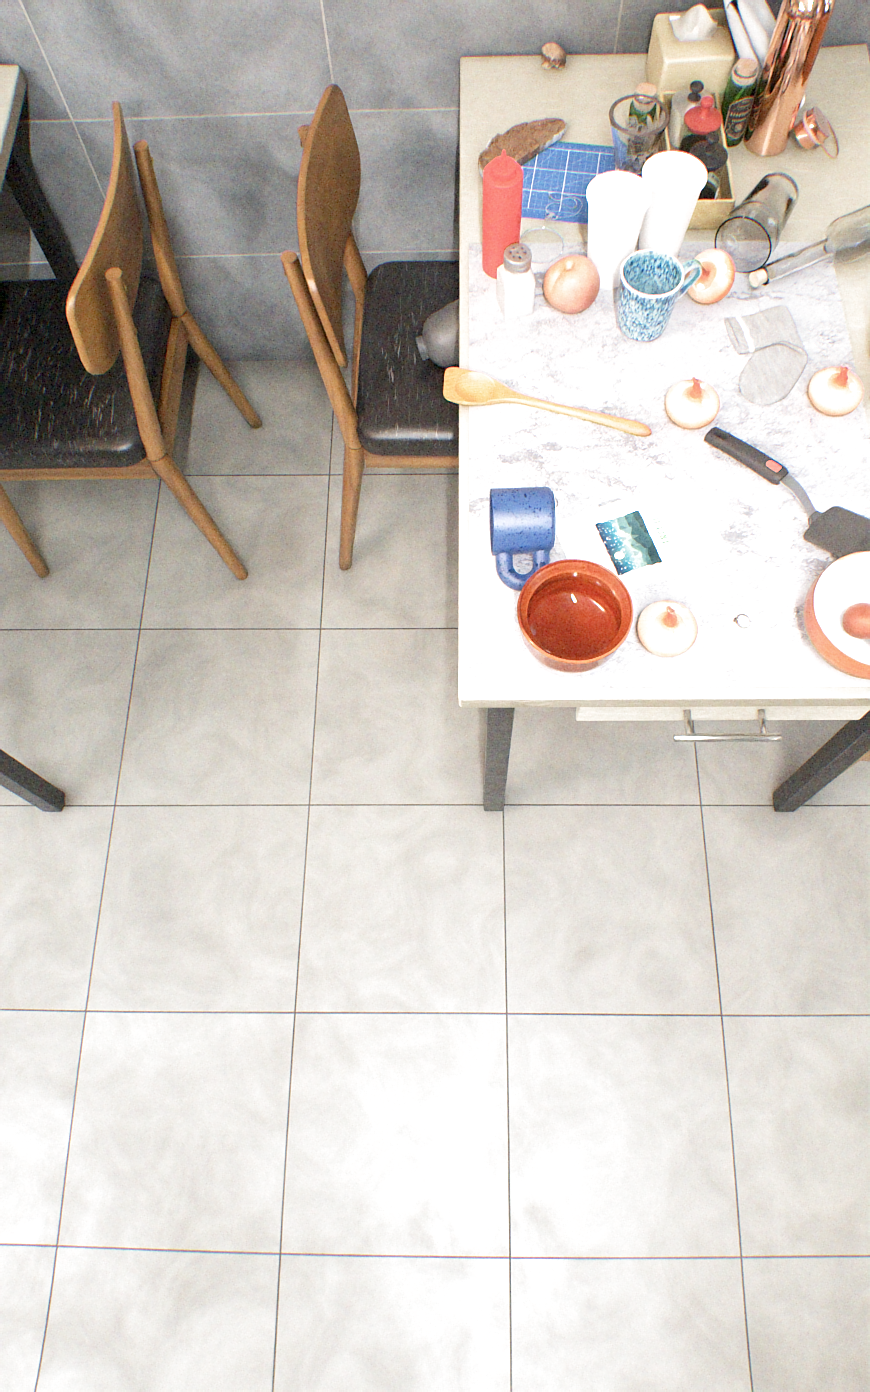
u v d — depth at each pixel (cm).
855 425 126.6
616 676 114.2
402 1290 155.2
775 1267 154.6
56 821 186.8
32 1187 162.4
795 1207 157.9
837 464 124.4
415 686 195.3
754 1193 158.9
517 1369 150.4
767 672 113.8
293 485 214.5
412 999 172.3
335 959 175.4
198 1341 153.1
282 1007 172.5
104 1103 167.3
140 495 214.6
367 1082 167.4
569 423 128.1
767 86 136.9
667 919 176.3
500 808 181.6
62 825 186.5
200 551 208.8
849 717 122.1
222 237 193.5
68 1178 162.8
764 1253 155.5
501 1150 162.7
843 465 124.3
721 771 186.6
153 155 175.4
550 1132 163.5
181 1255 158.0
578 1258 156.2
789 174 144.7
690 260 126.2
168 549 209.2
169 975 175.2
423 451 166.9
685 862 180.1
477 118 151.2
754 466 121.4
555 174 145.4
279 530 210.2
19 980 175.6
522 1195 160.0
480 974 173.6
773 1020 169.2
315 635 200.3
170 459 172.8
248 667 198.0
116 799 188.1
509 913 177.5
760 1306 152.6
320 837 184.0
